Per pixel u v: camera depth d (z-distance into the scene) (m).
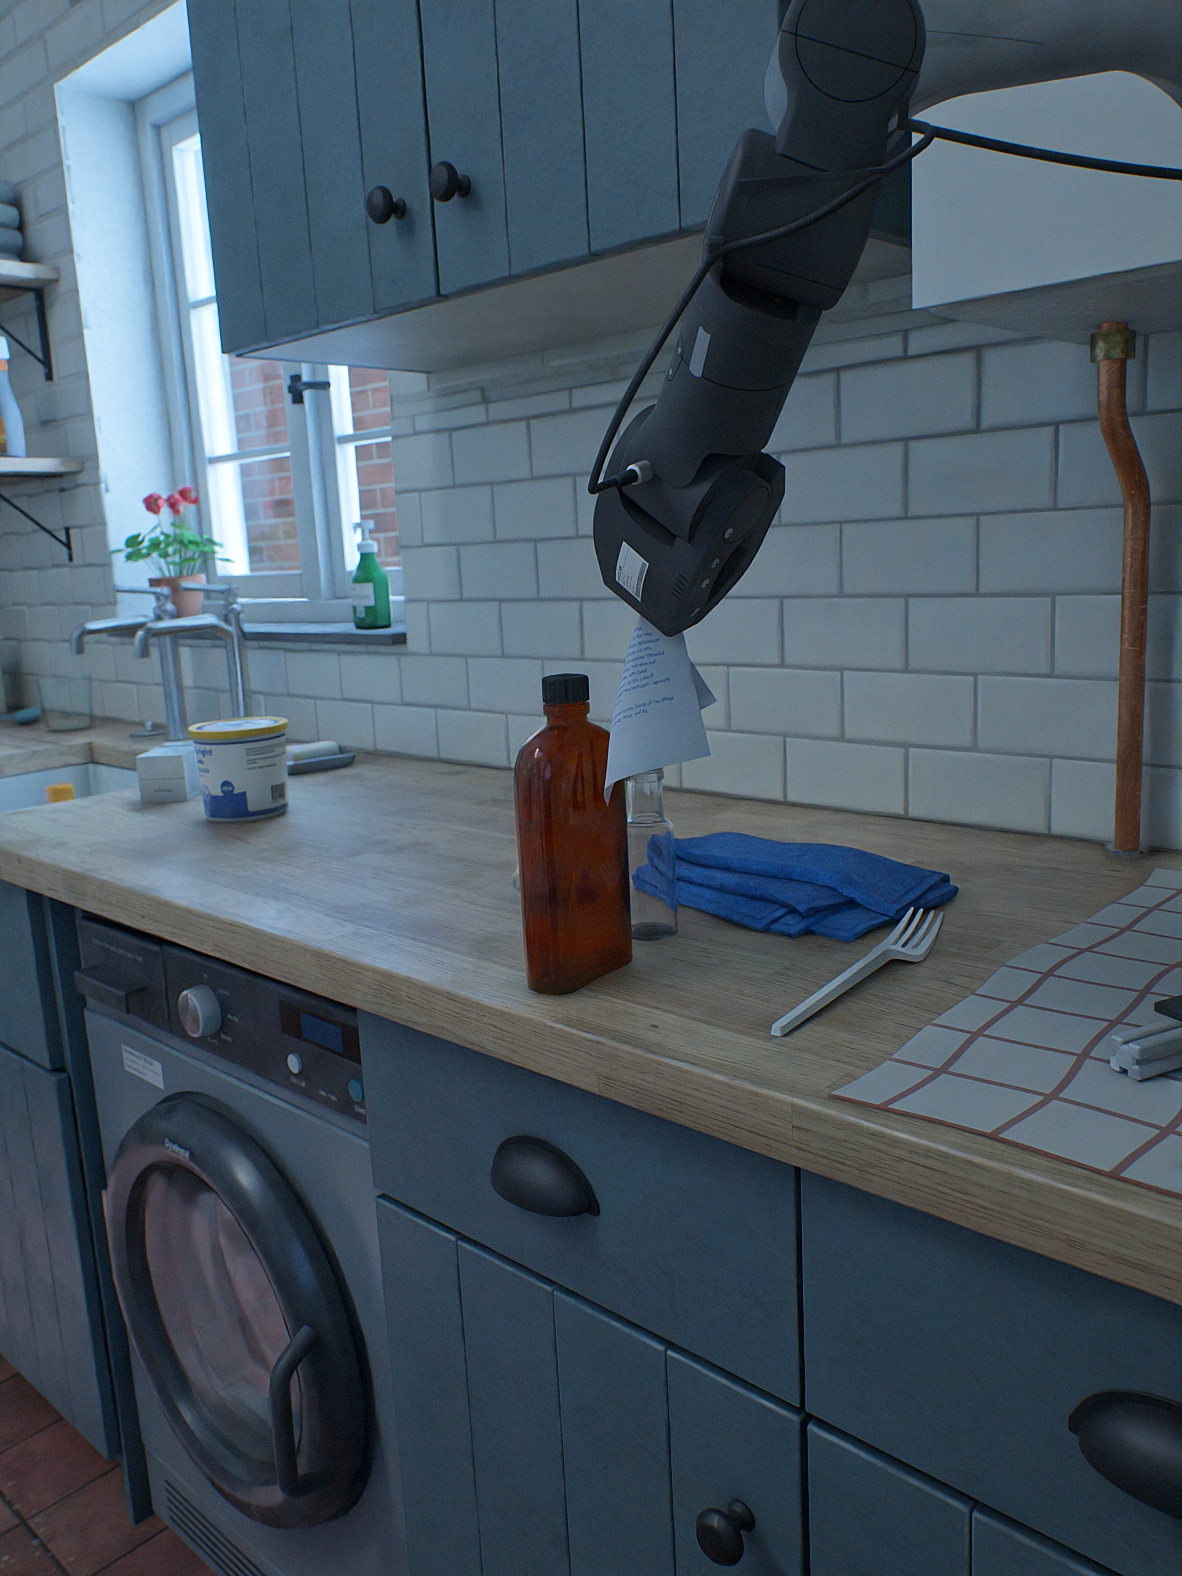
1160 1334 0.569
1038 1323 0.612
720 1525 0.754
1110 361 0.974
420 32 1.145
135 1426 1.569
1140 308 0.911
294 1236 1.145
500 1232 0.904
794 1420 0.736
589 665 1.564
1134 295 0.857
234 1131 1.215
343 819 1.432
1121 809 1.094
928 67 0.564
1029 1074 0.676
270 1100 1.184
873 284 1.219
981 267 0.842
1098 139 0.778
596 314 1.312
